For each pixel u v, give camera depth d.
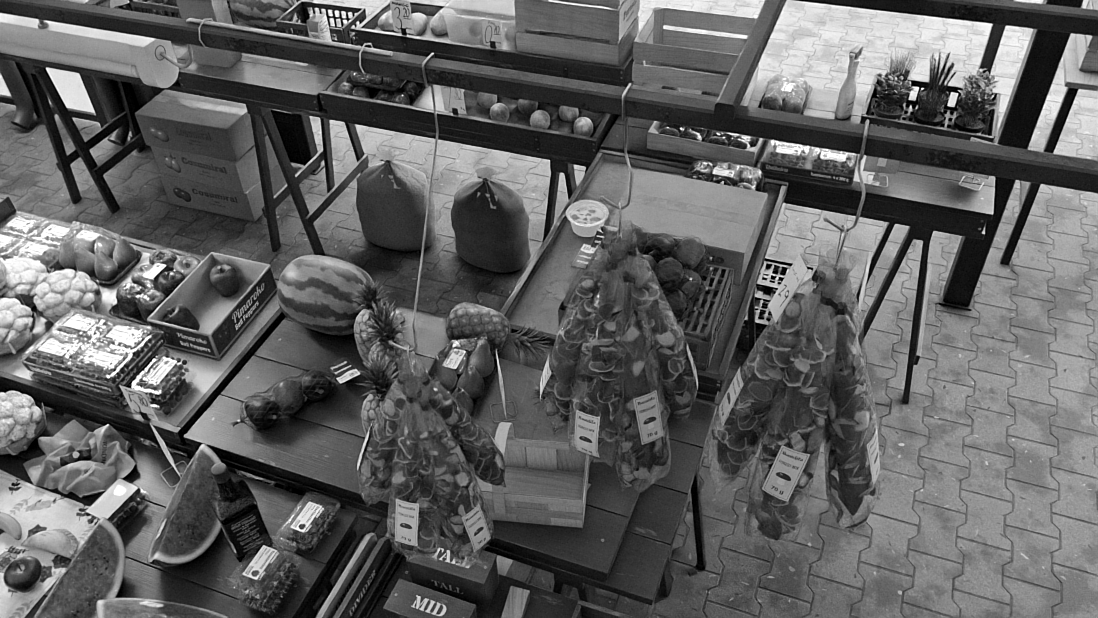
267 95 3.572
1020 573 2.875
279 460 2.177
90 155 4.338
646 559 2.008
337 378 2.318
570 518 1.985
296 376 2.379
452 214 3.959
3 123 5.206
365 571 1.962
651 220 2.643
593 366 1.268
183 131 4.170
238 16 3.827
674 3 6.000
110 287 2.708
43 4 1.334
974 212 2.779
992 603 2.804
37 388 2.374
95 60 1.413
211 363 2.455
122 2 3.705
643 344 1.287
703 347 2.309
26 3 1.344
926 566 2.905
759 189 2.864
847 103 3.140
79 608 1.903
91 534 1.982
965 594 2.830
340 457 2.176
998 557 2.919
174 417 2.318
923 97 2.985
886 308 3.787
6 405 2.241
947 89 3.142
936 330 3.680
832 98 3.295
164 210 4.512
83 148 4.298
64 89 5.046
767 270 3.779
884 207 2.891
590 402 1.298
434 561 1.946
